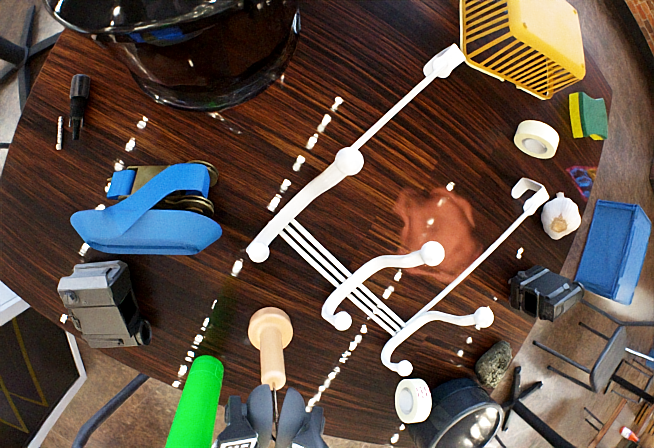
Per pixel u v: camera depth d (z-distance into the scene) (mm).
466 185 315
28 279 222
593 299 1595
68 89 206
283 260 283
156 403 1035
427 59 281
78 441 318
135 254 250
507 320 367
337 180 208
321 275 294
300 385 311
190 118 242
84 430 347
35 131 202
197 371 251
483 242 333
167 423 1060
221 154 254
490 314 240
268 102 255
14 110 705
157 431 1055
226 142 253
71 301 192
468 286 339
